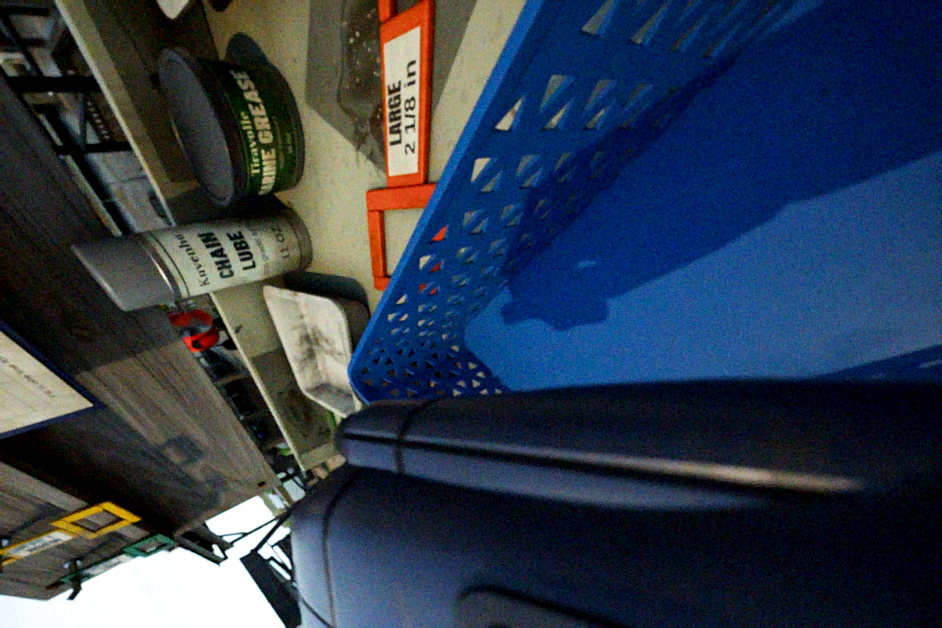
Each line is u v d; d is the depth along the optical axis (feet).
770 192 0.365
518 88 0.247
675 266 0.459
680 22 0.257
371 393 0.744
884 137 0.302
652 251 0.466
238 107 0.703
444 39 0.497
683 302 0.478
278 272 1.096
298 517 0.186
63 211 0.856
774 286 0.406
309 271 1.171
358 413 0.175
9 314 0.932
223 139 0.712
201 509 2.015
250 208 1.096
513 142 0.296
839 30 0.286
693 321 0.484
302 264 1.113
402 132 0.611
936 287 0.331
